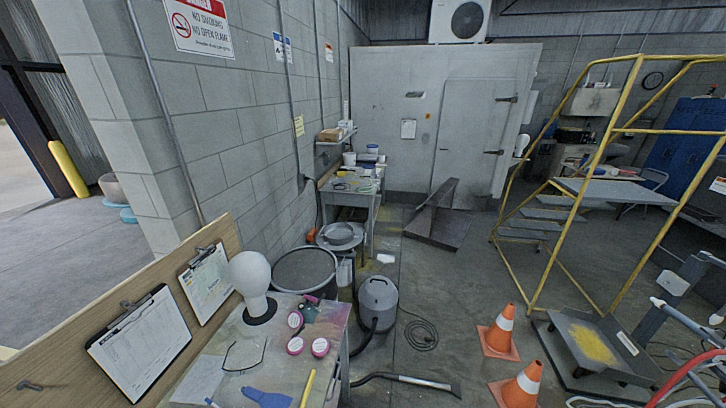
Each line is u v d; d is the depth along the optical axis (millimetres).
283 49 1735
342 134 2588
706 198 2416
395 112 3655
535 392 1419
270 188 1717
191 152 1063
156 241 1074
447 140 3641
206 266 977
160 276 803
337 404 1417
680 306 2287
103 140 881
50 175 4222
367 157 3511
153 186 934
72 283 2510
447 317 2165
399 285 2514
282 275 1653
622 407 1557
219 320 1093
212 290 1018
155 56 882
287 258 1818
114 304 677
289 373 928
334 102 2998
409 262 2846
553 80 4735
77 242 3170
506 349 1852
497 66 3174
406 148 3860
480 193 3903
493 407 1555
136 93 831
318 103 2481
